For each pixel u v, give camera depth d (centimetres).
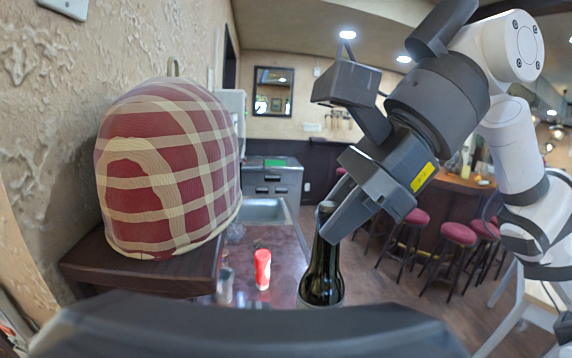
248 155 303.5
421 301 156.1
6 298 10.5
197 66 66.2
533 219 17.5
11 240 9.9
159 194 16.2
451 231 143.7
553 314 52.1
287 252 93.0
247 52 256.1
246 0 124.1
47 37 10.5
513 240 20.1
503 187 21.0
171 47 41.4
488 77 13.6
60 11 10.6
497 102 18.9
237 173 27.5
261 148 303.2
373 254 226.0
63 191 15.6
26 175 10.9
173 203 17.0
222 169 22.4
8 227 9.6
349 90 11.9
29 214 11.1
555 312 51.4
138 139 15.1
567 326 13.9
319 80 18.1
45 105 12.3
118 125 14.8
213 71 95.6
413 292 167.5
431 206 189.9
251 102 280.1
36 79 10.7
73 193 17.1
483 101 13.4
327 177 334.6
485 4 99.7
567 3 42.3
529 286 70.2
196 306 5.0
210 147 20.1
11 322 10.2
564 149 258.3
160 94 17.2
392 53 211.7
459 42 14.0
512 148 16.9
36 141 11.8
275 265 84.2
